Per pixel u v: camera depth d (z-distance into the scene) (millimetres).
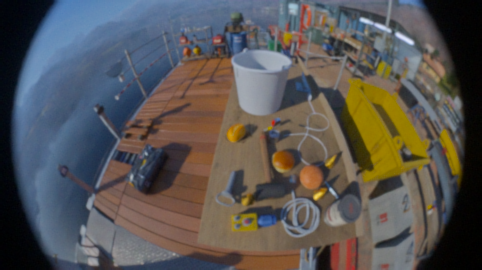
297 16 5799
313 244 361
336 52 3288
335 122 667
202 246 968
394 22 1396
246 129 730
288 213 456
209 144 1686
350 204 334
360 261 611
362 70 3354
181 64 3527
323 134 679
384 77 3158
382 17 1852
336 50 3239
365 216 918
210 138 1743
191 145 1690
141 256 814
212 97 2294
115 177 1394
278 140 674
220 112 2037
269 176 524
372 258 558
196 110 2119
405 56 2421
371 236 744
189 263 846
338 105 2051
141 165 1318
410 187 868
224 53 3461
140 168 1266
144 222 1071
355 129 1340
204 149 1643
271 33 7054
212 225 446
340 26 5405
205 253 925
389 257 339
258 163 603
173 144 1715
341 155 587
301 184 524
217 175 578
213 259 889
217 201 475
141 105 2391
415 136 721
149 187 1292
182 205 1223
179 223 1102
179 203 1235
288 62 652
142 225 1046
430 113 963
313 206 446
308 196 488
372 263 514
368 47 1951
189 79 2824
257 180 554
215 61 3384
